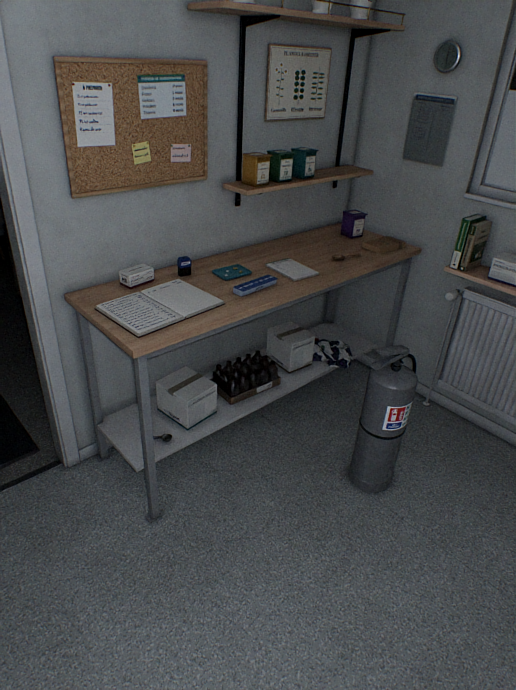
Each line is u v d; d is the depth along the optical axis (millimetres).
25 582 1814
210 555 1955
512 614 1784
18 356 3135
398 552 2002
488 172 2323
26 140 1629
